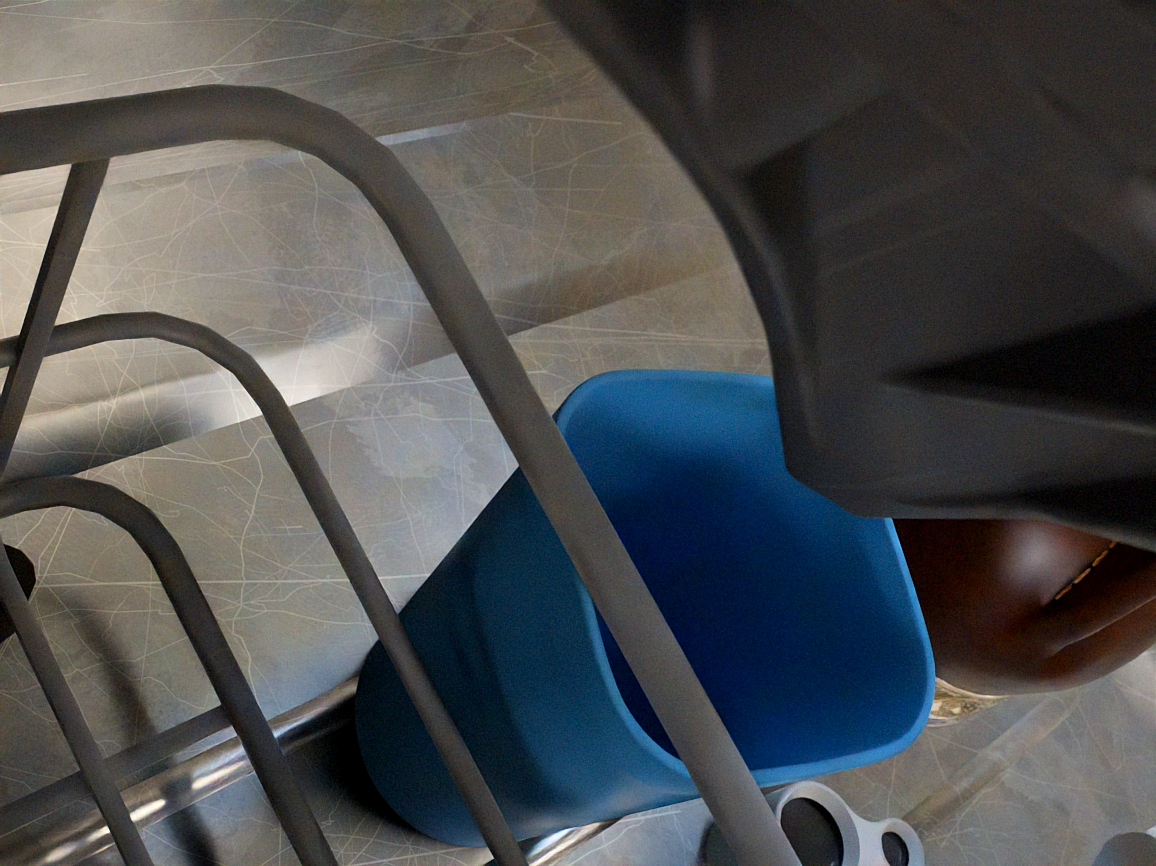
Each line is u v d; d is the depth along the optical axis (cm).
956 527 29.4
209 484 27.3
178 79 25.9
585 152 36.3
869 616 22.0
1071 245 9.2
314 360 29.3
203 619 23.2
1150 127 5.6
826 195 9.7
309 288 29.8
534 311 33.5
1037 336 10.3
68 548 25.3
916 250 9.9
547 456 15.7
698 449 23.4
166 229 28.6
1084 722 37.9
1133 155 5.8
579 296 34.5
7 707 23.5
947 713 33.7
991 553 29.0
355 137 16.2
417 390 30.9
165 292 27.9
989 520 29.0
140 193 28.6
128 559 25.8
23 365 18.2
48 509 25.4
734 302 37.9
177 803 24.1
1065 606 28.5
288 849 25.0
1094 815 36.5
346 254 30.7
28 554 24.8
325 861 22.5
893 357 11.5
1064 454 12.0
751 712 23.9
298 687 26.4
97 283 27.2
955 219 9.4
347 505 28.7
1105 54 5.4
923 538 29.9
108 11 22.9
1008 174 6.2
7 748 23.3
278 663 26.4
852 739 21.1
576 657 18.3
